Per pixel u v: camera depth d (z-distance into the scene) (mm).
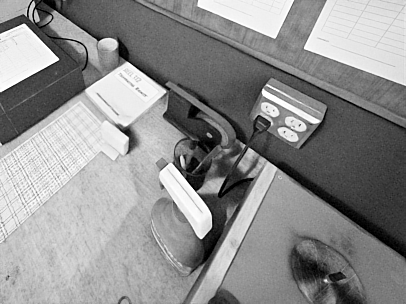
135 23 777
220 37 528
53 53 769
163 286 426
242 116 613
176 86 643
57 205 533
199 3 533
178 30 643
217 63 593
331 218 377
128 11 775
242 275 331
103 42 865
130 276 438
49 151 628
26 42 820
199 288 321
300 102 446
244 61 531
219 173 571
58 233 493
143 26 752
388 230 464
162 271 442
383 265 333
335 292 308
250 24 466
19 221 510
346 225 369
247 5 452
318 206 390
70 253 467
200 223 292
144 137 652
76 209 525
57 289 429
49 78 682
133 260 455
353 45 358
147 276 437
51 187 560
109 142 624
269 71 497
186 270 394
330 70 398
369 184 450
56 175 580
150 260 454
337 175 491
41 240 485
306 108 436
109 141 620
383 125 389
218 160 595
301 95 459
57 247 475
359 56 359
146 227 495
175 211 331
